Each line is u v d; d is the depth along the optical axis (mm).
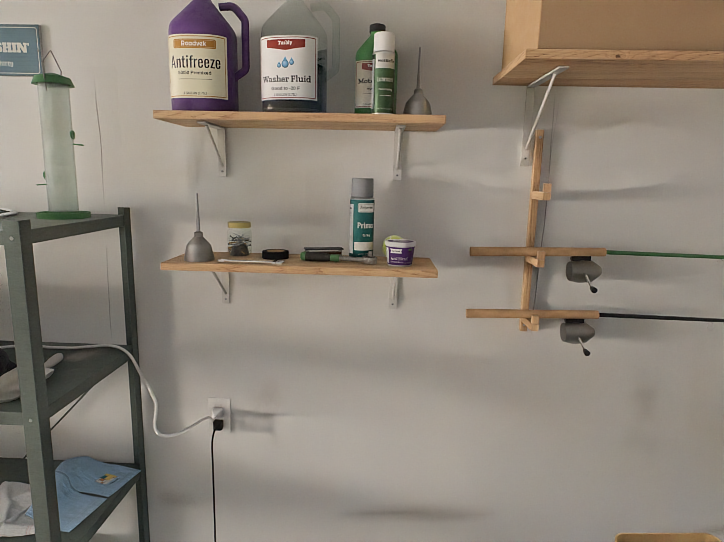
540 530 1541
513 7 1188
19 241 971
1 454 1572
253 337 1467
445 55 1304
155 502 1580
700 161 1325
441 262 1403
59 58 1347
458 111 1328
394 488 1536
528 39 1074
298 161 1369
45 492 1070
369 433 1507
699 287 1386
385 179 1368
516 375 1454
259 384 1493
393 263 1239
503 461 1505
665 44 1015
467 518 1544
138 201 1408
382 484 1536
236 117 1159
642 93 1301
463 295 1418
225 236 1416
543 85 1298
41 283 1464
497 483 1519
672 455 1479
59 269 1454
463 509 1539
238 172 1382
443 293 1419
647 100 1303
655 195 1346
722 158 1322
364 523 1562
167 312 1464
